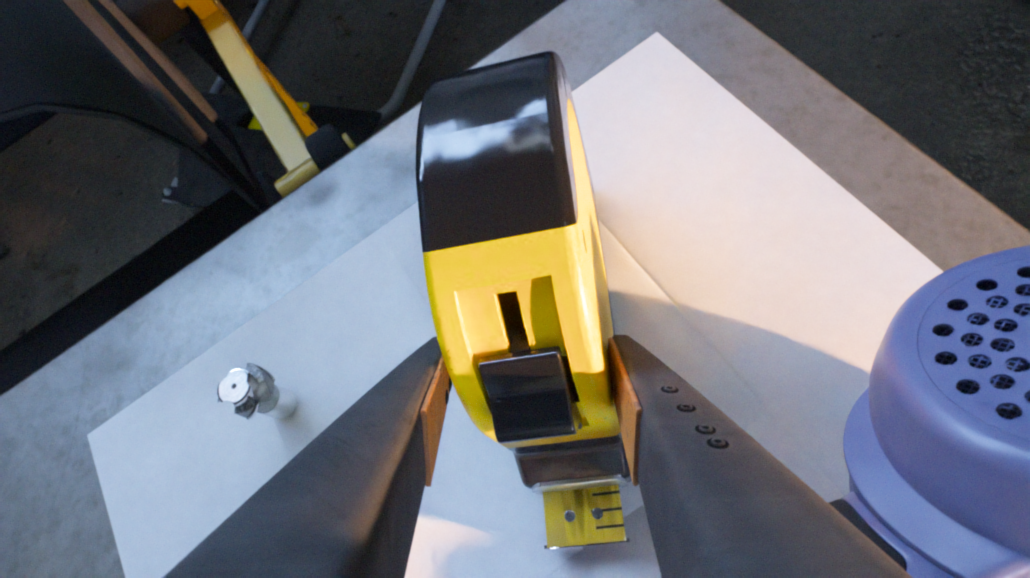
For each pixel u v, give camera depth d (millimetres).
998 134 1089
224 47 675
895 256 216
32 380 288
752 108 253
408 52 1516
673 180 248
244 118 1396
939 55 1175
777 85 254
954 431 116
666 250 237
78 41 501
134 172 1584
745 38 267
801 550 79
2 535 260
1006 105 1106
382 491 96
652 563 197
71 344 501
